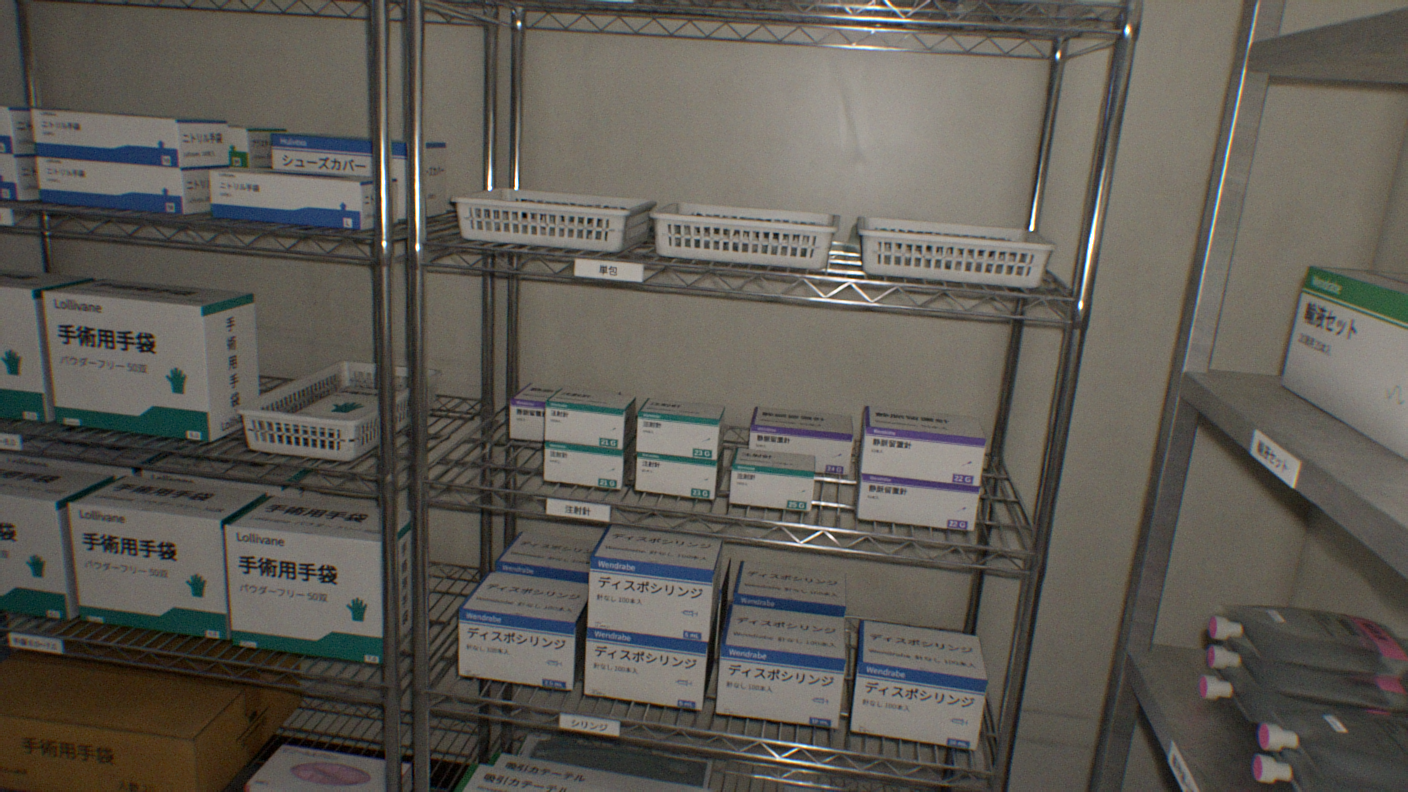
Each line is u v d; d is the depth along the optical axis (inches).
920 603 74.34
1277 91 62.13
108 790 69.36
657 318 71.73
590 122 68.87
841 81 65.77
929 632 62.91
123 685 72.65
